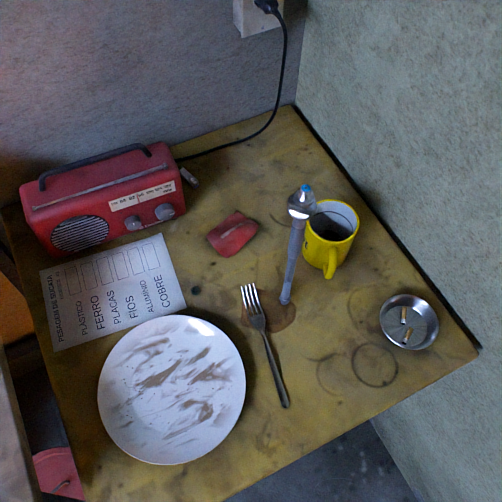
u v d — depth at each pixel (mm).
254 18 768
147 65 792
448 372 730
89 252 825
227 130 971
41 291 787
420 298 764
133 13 710
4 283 1066
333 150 963
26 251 825
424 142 704
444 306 820
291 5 830
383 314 760
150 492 641
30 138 799
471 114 603
